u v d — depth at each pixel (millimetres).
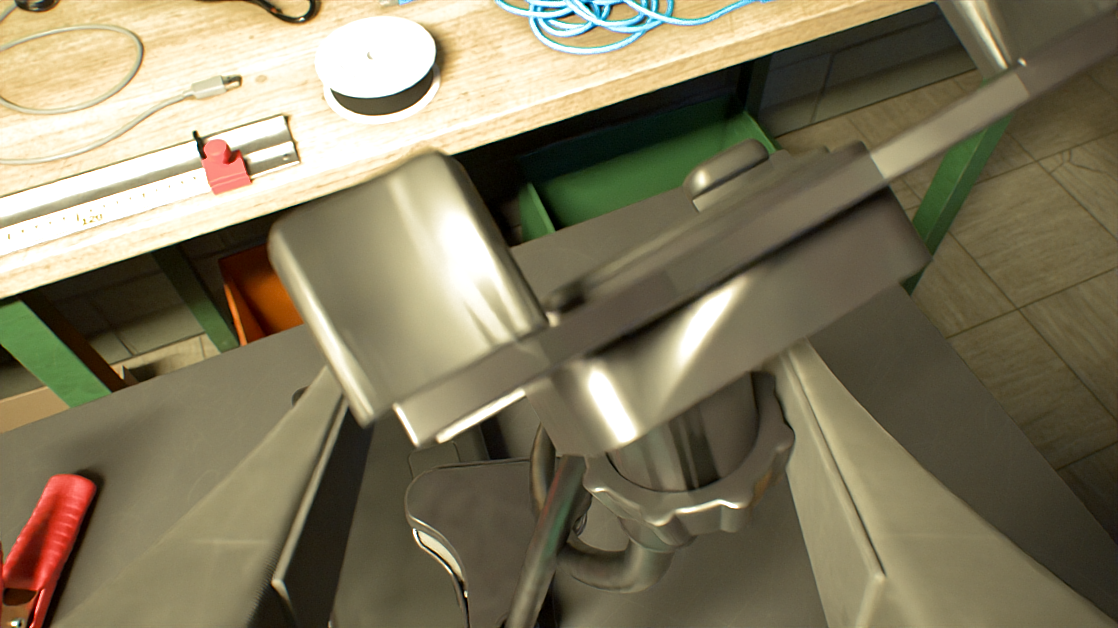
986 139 1133
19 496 579
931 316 1649
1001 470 573
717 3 774
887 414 598
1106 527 1411
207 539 91
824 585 102
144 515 569
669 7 763
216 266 1540
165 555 89
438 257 59
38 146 693
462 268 59
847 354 626
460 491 321
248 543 90
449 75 729
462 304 59
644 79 738
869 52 1818
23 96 726
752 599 529
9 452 597
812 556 107
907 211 1797
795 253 80
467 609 328
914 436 588
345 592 474
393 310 58
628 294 63
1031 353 1599
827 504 100
